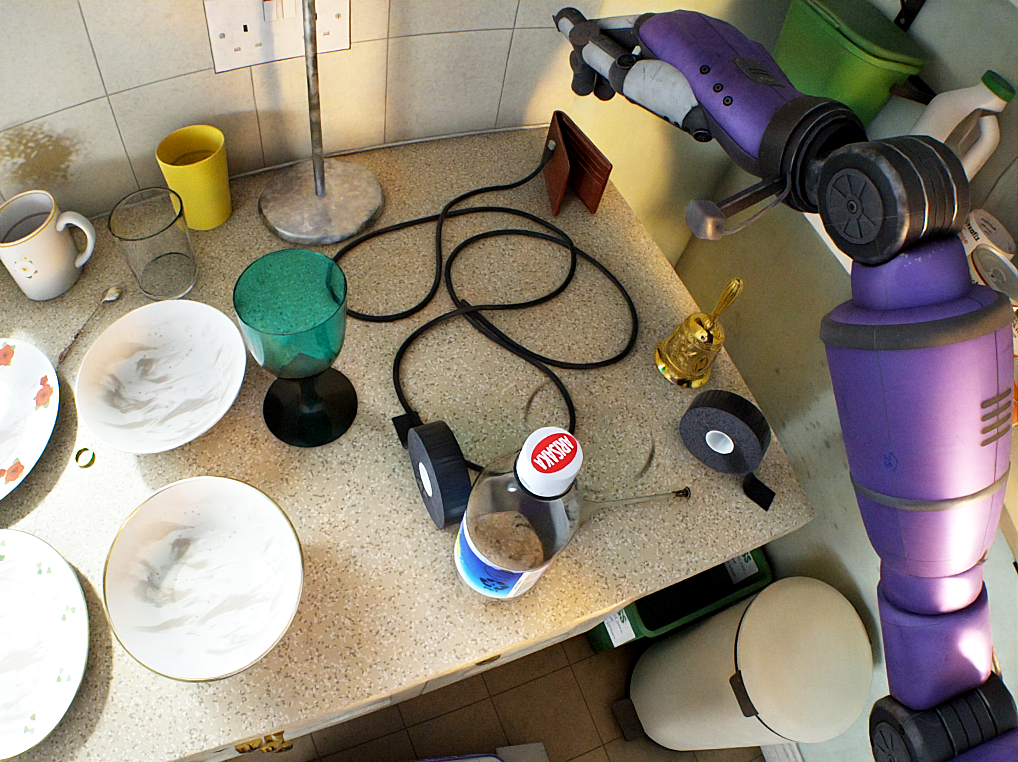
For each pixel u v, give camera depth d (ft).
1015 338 1.747
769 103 1.265
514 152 2.424
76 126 1.699
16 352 1.767
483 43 2.031
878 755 1.638
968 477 1.141
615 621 4.076
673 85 1.389
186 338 1.805
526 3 1.909
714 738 3.601
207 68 1.735
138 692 1.506
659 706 4.047
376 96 2.111
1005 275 1.566
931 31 1.734
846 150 1.063
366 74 2.003
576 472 1.071
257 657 1.409
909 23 1.794
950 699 1.431
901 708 1.491
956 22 1.614
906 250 1.069
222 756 3.512
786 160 1.236
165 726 1.485
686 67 1.355
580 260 2.220
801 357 3.222
